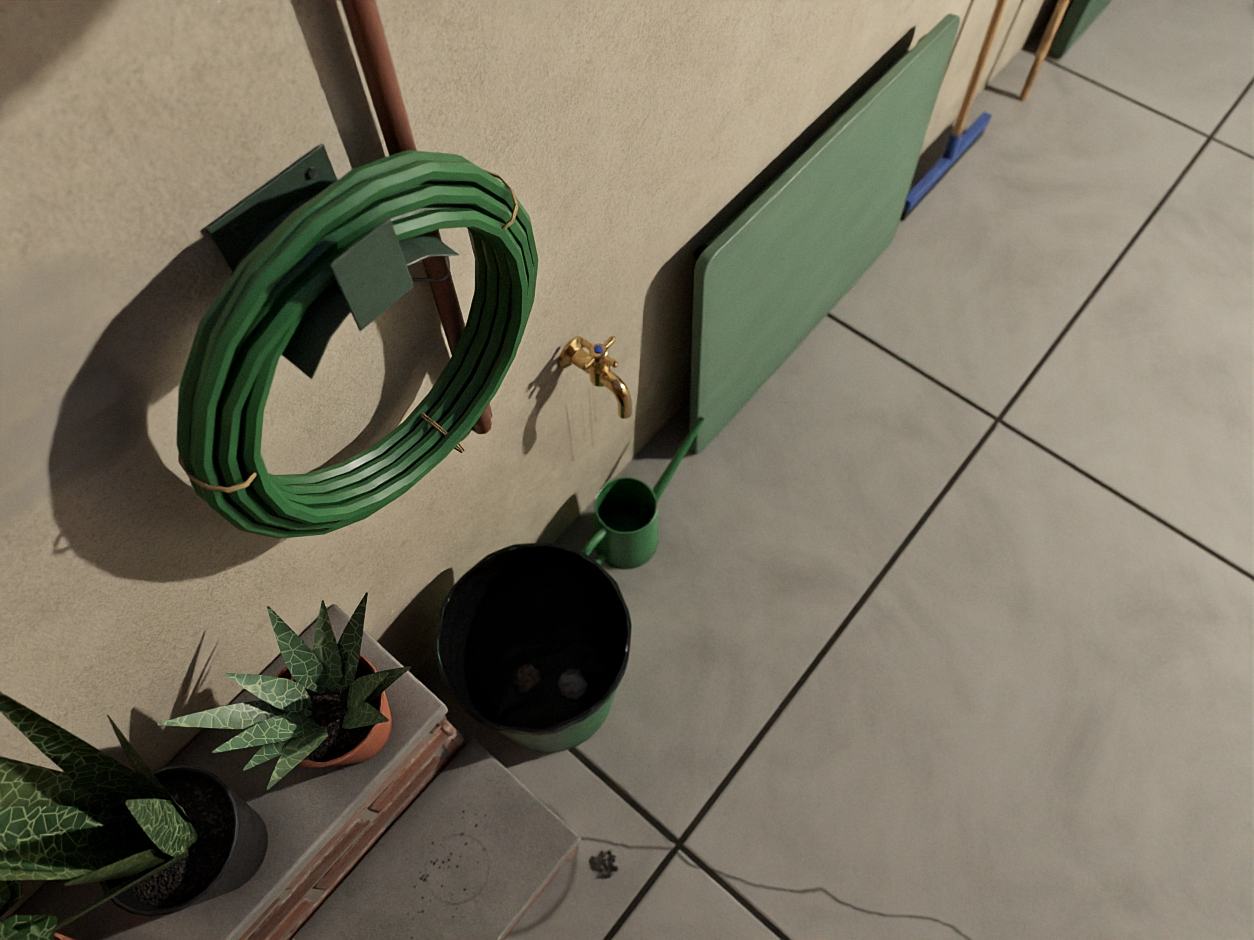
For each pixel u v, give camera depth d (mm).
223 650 1055
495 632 1602
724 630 1710
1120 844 1530
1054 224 2175
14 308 595
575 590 1527
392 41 714
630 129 1084
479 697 1541
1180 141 2302
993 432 1908
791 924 1477
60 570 770
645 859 1525
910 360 1994
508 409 1275
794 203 1504
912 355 2000
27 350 621
